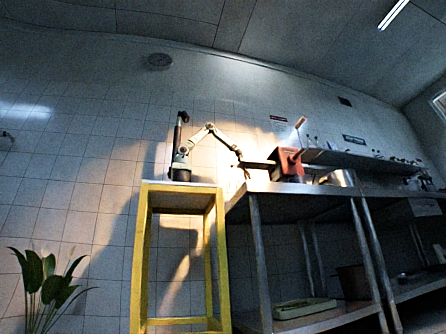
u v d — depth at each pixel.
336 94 2.800
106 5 1.798
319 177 1.857
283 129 2.031
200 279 1.168
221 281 0.778
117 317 0.936
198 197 1.083
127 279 1.050
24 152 1.178
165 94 1.813
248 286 1.223
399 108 3.521
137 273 0.706
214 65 2.251
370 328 0.953
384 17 1.994
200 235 1.301
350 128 2.455
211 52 2.351
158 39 2.239
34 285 0.618
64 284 0.765
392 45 2.355
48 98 1.437
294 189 0.926
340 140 2.251
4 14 1.726
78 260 0.865
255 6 1.999
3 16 1.739
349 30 2.221
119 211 1.220
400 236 1.820
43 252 0.779
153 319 0.904
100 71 1.738
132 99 1.678
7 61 1.487
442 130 2.793
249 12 2.060
